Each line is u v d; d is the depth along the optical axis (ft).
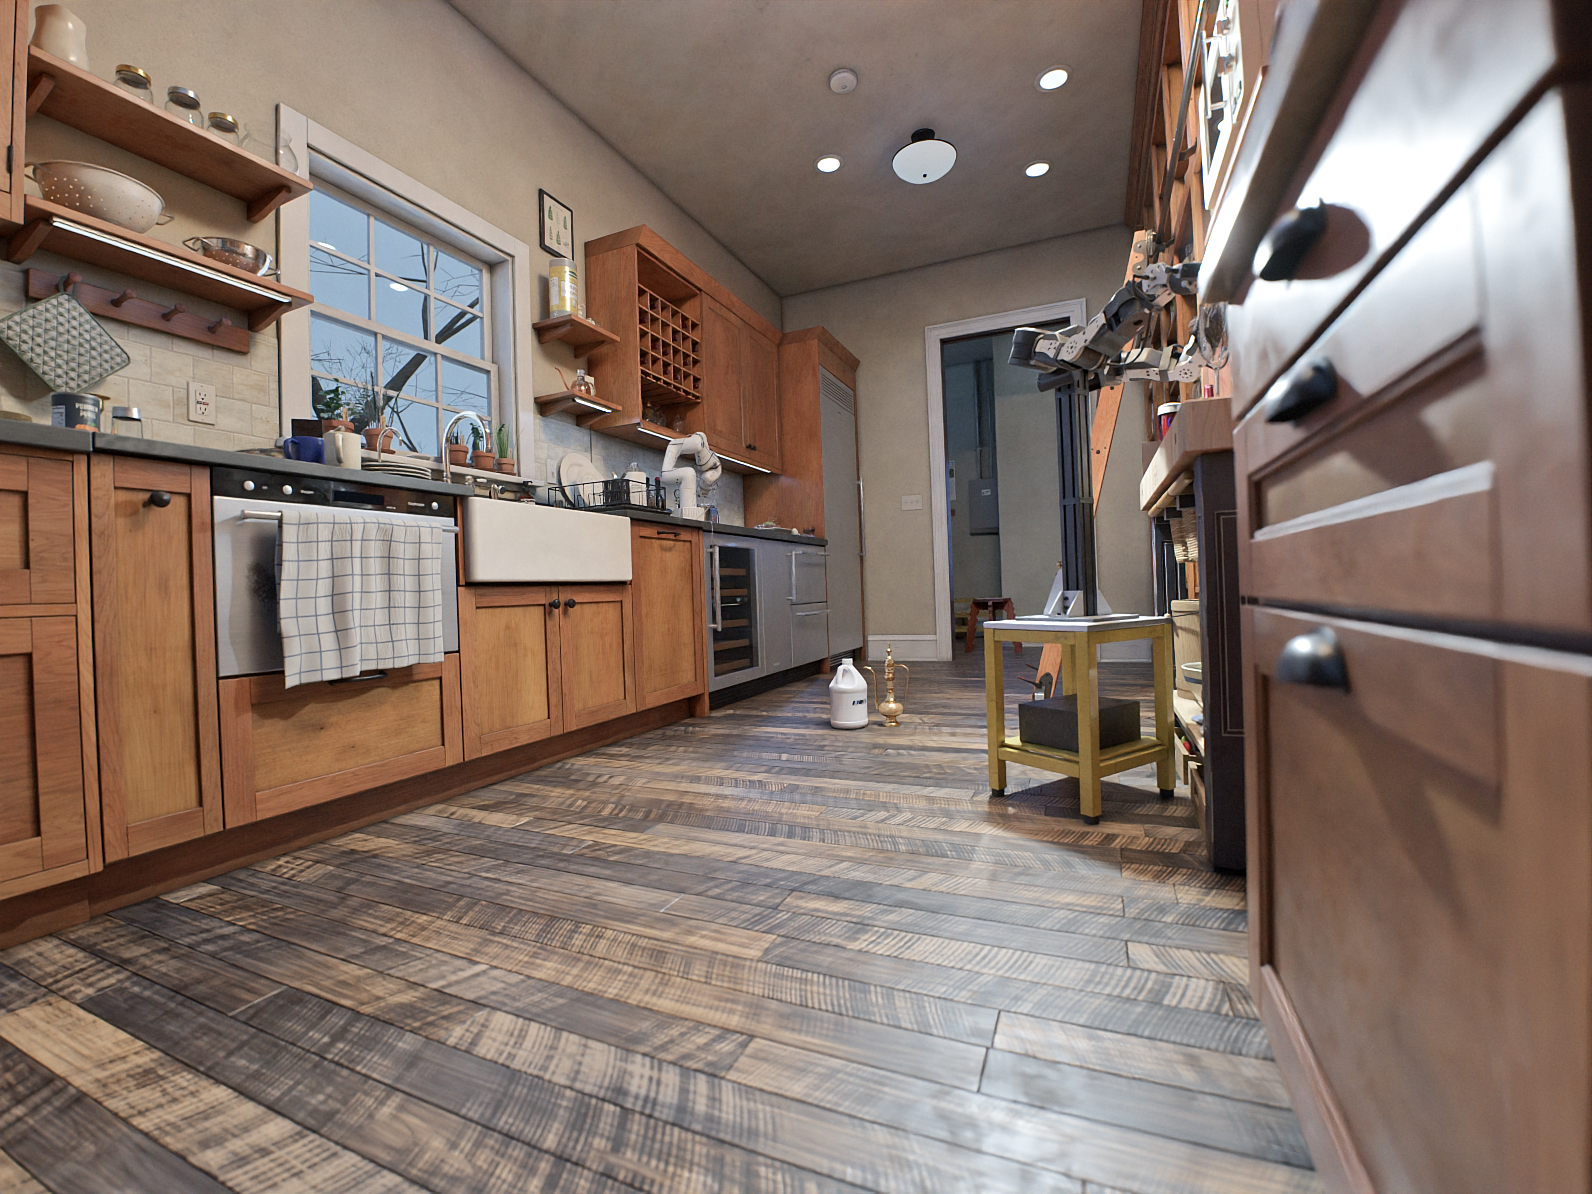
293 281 6.952
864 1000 3.102
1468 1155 0.994
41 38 4.842
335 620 5.127
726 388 13.387
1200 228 7.547
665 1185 2.135
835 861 4.728
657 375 11.359
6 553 3.647
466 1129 2.386
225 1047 2.850
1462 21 0.852
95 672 3.976
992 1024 2.888
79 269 5.422
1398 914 1.249
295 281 6.970
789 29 9.575
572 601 7.674
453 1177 2.178
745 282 16.721
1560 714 0.741
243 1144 2.314
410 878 4.645
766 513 15.912
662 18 9.296
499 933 3.848
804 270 17.097
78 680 3.907
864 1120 2.382
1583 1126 0.698
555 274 10.024
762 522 15.957
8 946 3.710
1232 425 4.103
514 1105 2.502
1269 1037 2.105
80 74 4.857
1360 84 1.181
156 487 4.281
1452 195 0.960
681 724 9.929
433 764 6.089
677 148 12.146
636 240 10.838
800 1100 2.494
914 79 10.637
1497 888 0.926
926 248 16.161
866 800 6.069
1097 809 5.231
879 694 12.058
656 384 11.474
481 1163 2.234
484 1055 2.790
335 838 5.480
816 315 18.274
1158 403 13.172
